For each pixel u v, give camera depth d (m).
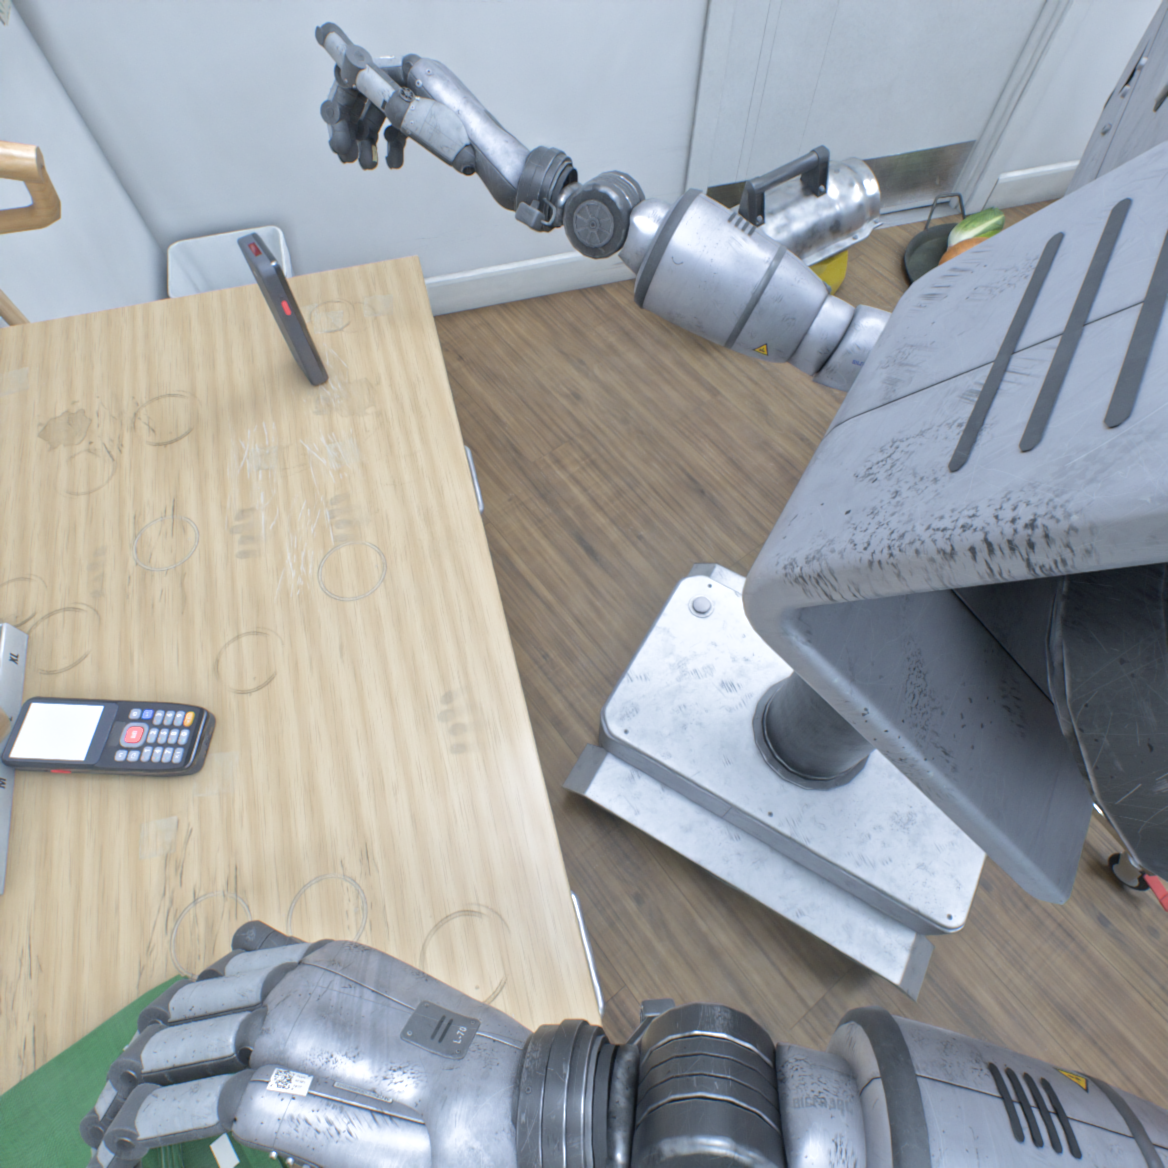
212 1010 0.449
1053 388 0.142
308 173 1.704
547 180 0.830
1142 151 0.276
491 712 0.703
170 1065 0.414
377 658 0.728
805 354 0.845
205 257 1.783
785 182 1.898
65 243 1.293
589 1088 0.391
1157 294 0.138
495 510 1.818
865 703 0.210
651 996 1.330
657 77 1.726
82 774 0.674
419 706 0.705
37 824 0.654
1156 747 0.163
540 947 0.609
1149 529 0.112
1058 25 1.877
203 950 0.607
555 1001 0.591
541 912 0.621
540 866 0.639
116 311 0.952
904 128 2.089
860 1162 0.358
